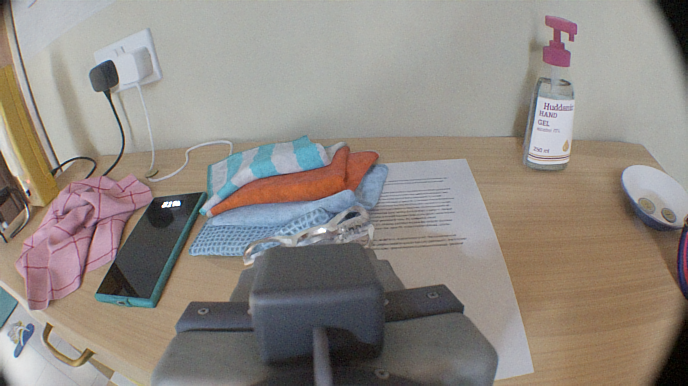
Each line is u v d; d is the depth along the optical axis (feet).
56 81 1.631
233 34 1.301
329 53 1.280
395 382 0.210
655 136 1.046
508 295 0.683
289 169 1.057
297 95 1.417
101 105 1.668
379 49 1.229
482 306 0.677
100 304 0.821
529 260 0.751
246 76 1.408
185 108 1.568
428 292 0.373
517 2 0.976
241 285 0.496
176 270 0.920
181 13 1.272
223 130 1.599
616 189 0.880
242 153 1.423
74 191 1.151
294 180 1.019
